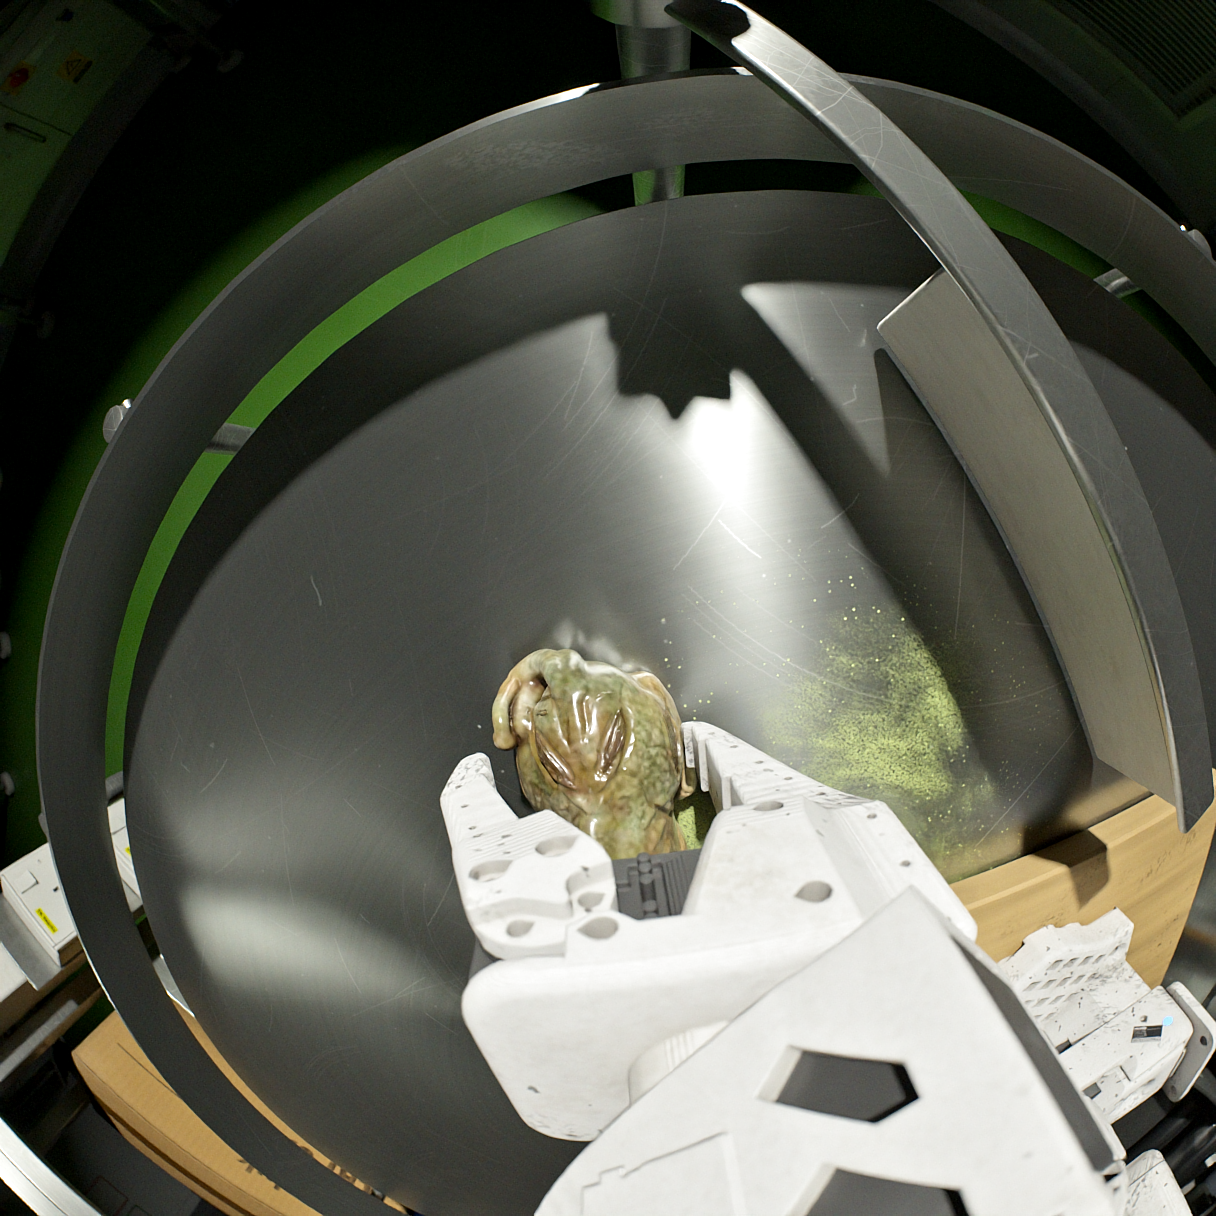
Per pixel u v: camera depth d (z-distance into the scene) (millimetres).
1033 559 134
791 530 153
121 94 580
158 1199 1141
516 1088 59
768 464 151
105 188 703
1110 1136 57
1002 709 155
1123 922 134
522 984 54
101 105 551
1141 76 312
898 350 134
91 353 764
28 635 877
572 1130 63
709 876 67
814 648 157
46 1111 1041
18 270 683
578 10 610
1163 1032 88
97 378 770
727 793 117
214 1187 233
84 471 800
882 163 80
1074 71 471
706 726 143
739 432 150
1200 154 373
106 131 638
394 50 639
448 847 175
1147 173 538
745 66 81
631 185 670
